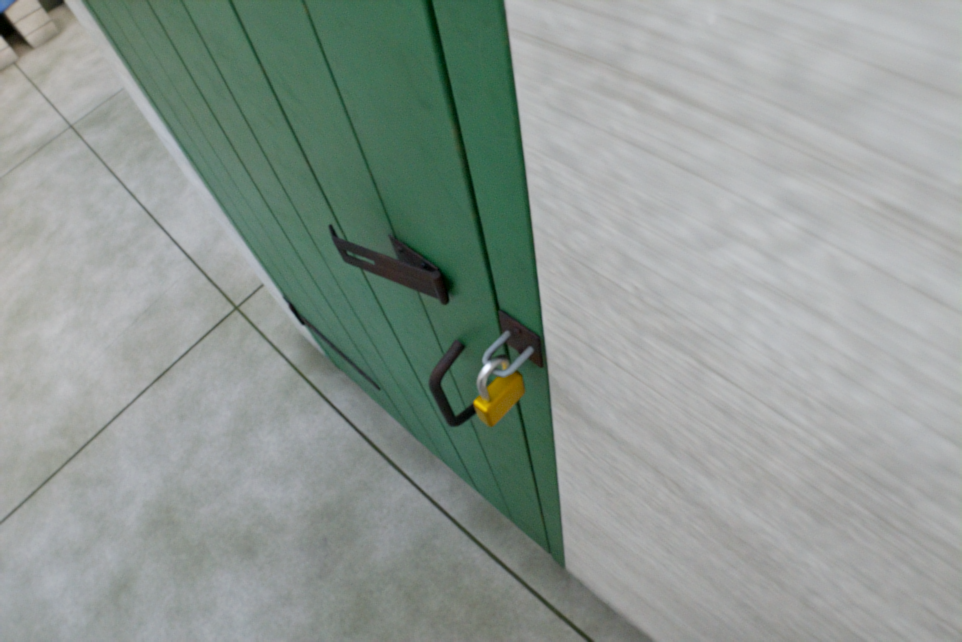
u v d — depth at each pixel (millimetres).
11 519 1662
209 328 1963
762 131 175
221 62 523
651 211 244
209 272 2109
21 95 3278
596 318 349
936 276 161
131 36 729
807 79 151
